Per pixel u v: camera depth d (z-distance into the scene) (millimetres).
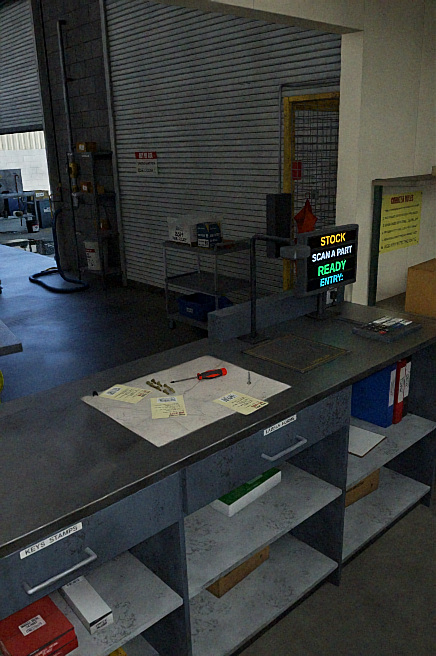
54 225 7580
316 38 4364
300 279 2417
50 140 7996
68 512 1259
